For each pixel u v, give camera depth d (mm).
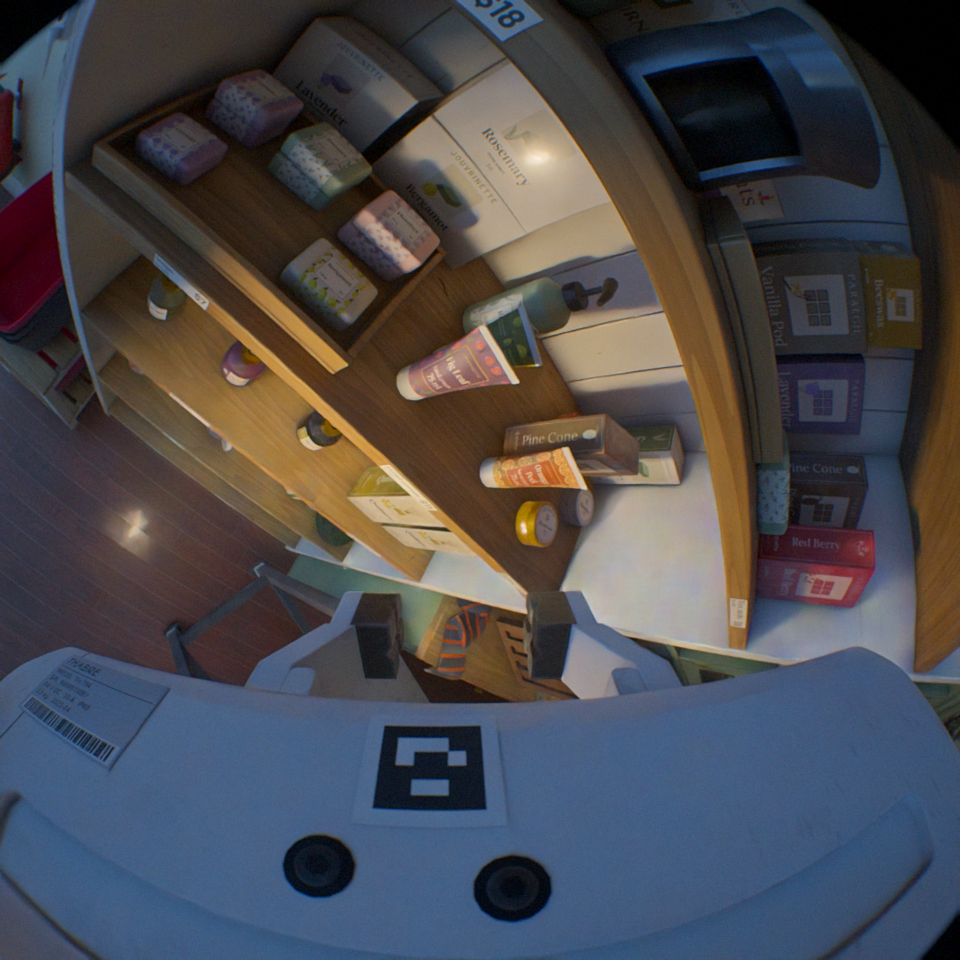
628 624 503
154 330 439
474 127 233
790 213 192
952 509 146
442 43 178
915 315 126
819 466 306
